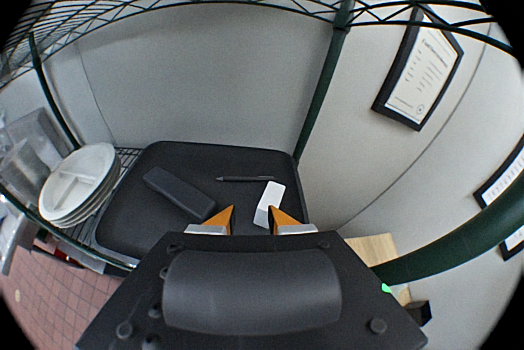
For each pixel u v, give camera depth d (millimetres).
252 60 243
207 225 97
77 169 231
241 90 291
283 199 295
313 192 586
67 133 279
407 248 409
